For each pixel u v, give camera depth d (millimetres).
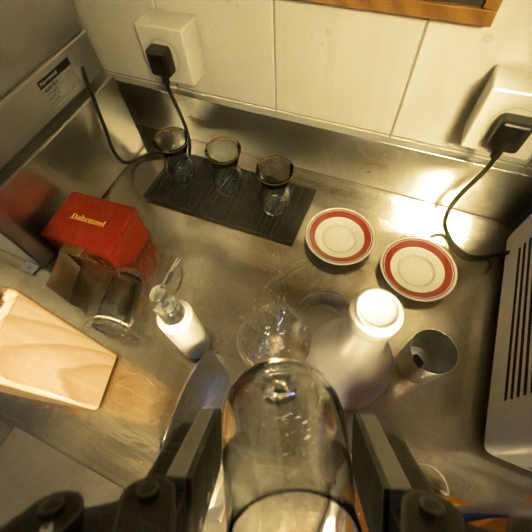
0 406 479
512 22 380
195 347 454
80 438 454
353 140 565
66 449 448
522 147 434
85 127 572
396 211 603
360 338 228
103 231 525
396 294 527
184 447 94
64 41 498
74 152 568
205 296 544
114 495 1195
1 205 484
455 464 416
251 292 543
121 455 441
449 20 386
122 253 541
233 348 501
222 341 507
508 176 509
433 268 538
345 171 627
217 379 476
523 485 402
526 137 399
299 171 662
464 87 452
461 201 579
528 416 341
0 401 483
